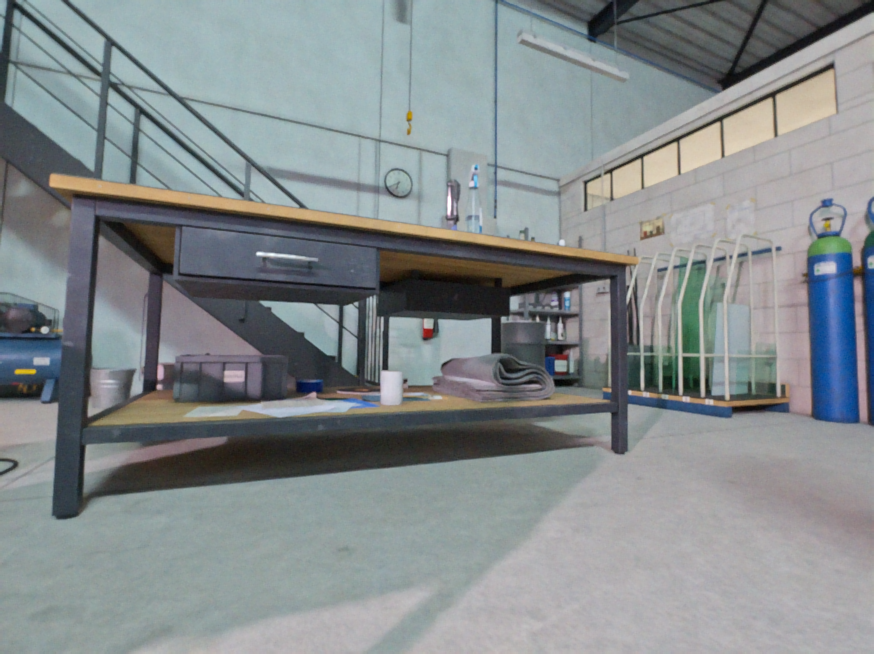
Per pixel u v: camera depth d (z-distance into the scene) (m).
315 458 1.653
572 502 1.216
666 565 0.860
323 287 1.322
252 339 3.157
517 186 5.331
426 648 0.611
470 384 1.759
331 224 1.311
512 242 1.562
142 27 3.741
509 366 1.853
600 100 6.002
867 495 1.296
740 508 1.181
